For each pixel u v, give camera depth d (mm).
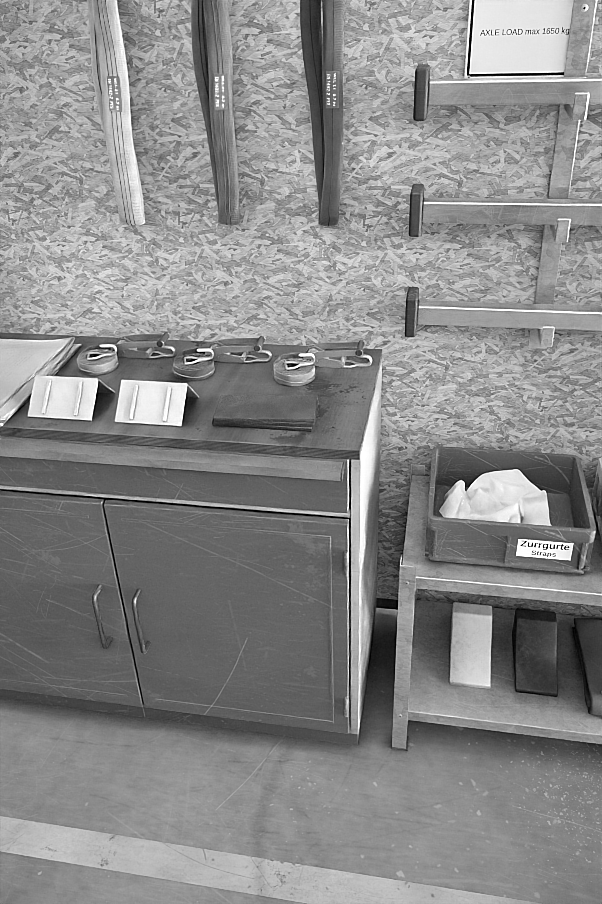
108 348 1849
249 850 1731
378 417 1848
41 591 1801
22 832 1786
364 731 1992
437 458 1876
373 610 2139
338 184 1595
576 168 1555
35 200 1800
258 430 1520
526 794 1825
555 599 1613
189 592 1715
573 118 1388
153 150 1690
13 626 1884
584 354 1751
